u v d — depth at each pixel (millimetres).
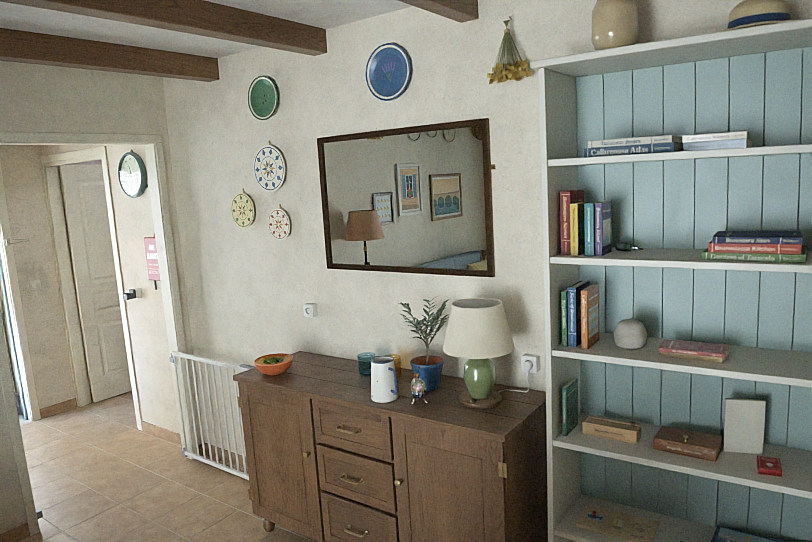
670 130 2020
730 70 1885
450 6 2202
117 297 5209
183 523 3162
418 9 2531
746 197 1919
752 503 2052
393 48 2609
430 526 2352
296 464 2764
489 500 2163
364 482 2521
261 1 2343
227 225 3489
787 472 1800
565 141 2116
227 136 3365
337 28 2795
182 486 3568
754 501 2047
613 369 2271
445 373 2756
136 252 4108
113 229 4216
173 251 3739
